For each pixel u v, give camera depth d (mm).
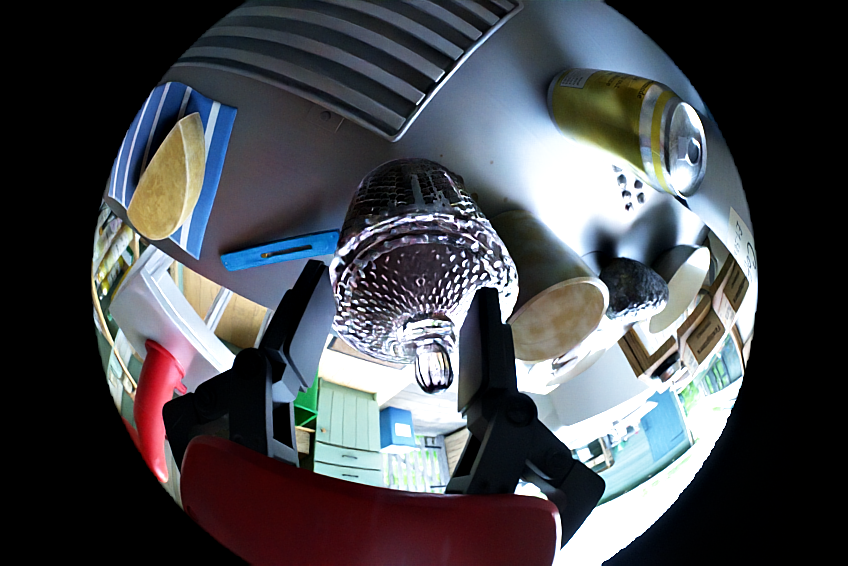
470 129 160
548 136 164
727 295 218
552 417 925
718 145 67
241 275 212
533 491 2586
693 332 288
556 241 159
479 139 165
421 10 87
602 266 255
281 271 216
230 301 1350
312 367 87
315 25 92
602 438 4197
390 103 140
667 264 219
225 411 55
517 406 65
